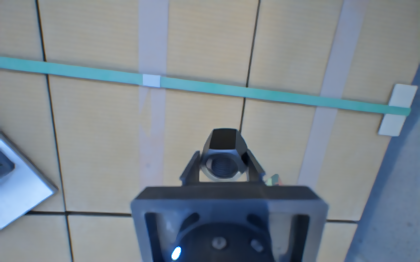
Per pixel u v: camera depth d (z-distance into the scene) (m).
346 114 0.372
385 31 0.333
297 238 0.102
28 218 0.368
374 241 0.455
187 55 0.312
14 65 0.286
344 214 0.446
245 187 0.100
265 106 0.351
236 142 0.157
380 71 0.353
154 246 0.110
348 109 0.369
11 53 0.287
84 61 0.300
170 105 0.332
